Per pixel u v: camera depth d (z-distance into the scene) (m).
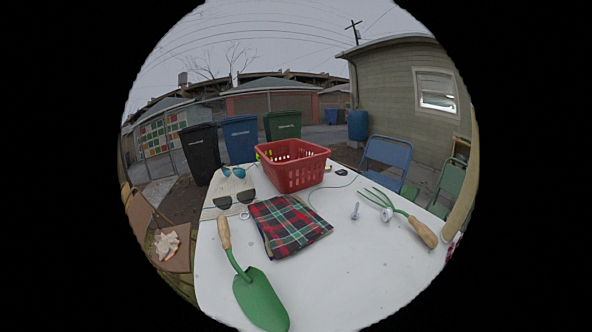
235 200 0.399
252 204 0.357
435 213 0.488
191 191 1.735
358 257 0.196
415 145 2.208
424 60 1.300
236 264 0.165
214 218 0.311
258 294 0.132
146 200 0.405
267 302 0.115
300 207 0.354
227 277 0.156
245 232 0.278
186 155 1.628
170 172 2.510
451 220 0.123
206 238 0.240
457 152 1.200
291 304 0.120
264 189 0.469
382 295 0.100
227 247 0.189
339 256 0.208
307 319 0.089
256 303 0.113
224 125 1.777
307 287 0.152
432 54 0.997
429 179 1.520
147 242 0.487
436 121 1.594
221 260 0.192
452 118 1.192
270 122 2.067
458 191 0.347
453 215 0.122
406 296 0.065
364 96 3.261
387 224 0.258
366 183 0.453
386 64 2.258
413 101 1.992
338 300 0.119
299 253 0.226
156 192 1.544
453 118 1.164
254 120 1.951
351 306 0.101
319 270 0.184
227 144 1.891
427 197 1.165
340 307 0.104
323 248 0.233
